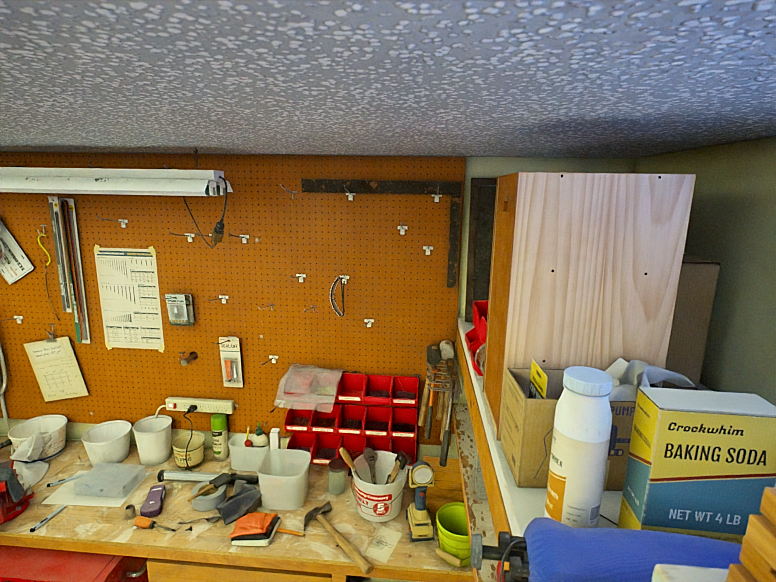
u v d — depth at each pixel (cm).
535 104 66.8
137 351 190.6
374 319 178.4
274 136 112.6
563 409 59.9
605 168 161.4
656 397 57.1
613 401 70.8
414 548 145.7
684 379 76.1
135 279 183.5
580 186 77.3
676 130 90.6
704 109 68.4
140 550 146.2
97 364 193.6
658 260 78.8
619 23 34.9
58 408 200.0
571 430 58.8
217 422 186.8
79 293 184.8
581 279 80.6
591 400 57.7
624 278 79.9
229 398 191.5
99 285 185.5
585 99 62.8
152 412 196.3
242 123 91.3
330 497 169.2
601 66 46.6
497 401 91.7
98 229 180.4
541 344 83.8
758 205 101.0
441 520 146.4
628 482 61.9
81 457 191.5
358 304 177.6
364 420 175.4
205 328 185.6
